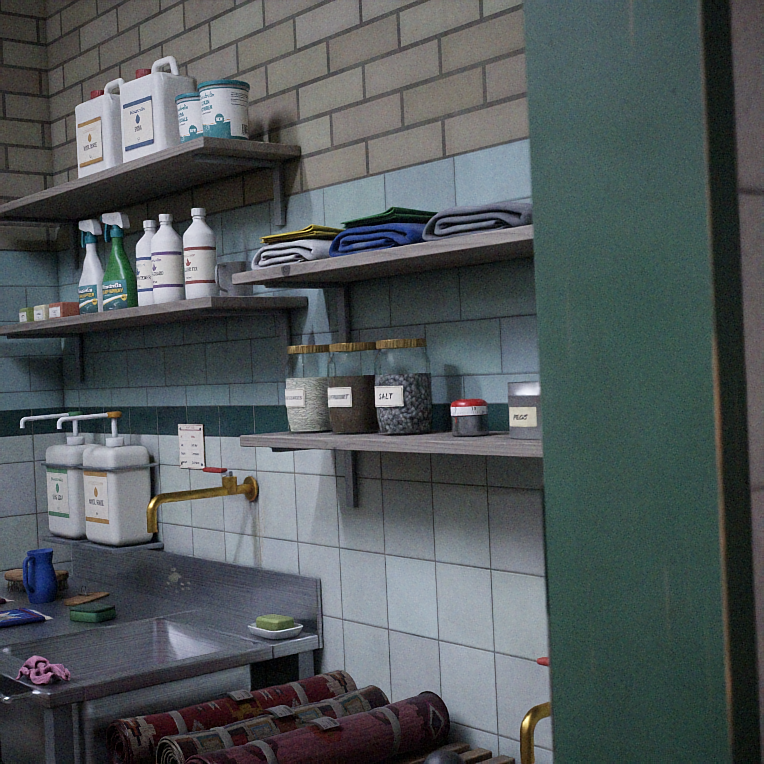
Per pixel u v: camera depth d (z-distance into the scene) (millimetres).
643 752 638
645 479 630
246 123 2540
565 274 666
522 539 2123
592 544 659
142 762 2118
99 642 2749
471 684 2240
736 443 602
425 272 2290
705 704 607
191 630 2740
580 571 667
